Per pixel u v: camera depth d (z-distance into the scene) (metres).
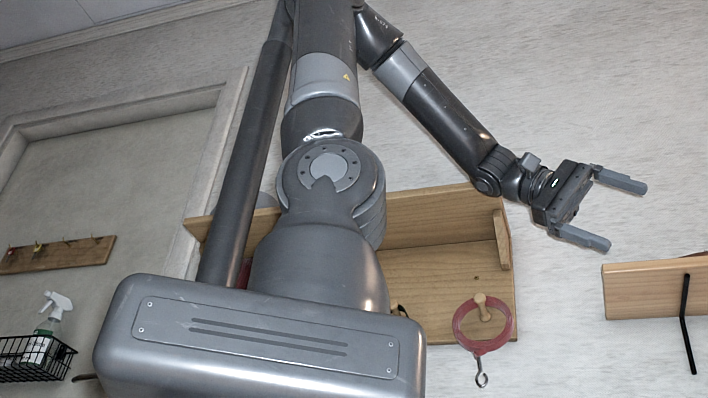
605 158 1.319
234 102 1.854
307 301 0.517
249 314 0.493
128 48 2.291
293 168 0.678
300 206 0.645
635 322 1.093
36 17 2.422
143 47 2.259
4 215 2.024
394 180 1.476
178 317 0.482
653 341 1.064
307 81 0.784
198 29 2.207
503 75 1.568
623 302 1.052
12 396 1.547
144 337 0.469
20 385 1.560
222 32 2.141
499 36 1.662
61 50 2.461
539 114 1.452
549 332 1.133
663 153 1.280
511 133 1.445
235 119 1.822
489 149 1.058
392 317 0.519
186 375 0.464
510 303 1.172
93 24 2.421
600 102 1.414
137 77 2.146
